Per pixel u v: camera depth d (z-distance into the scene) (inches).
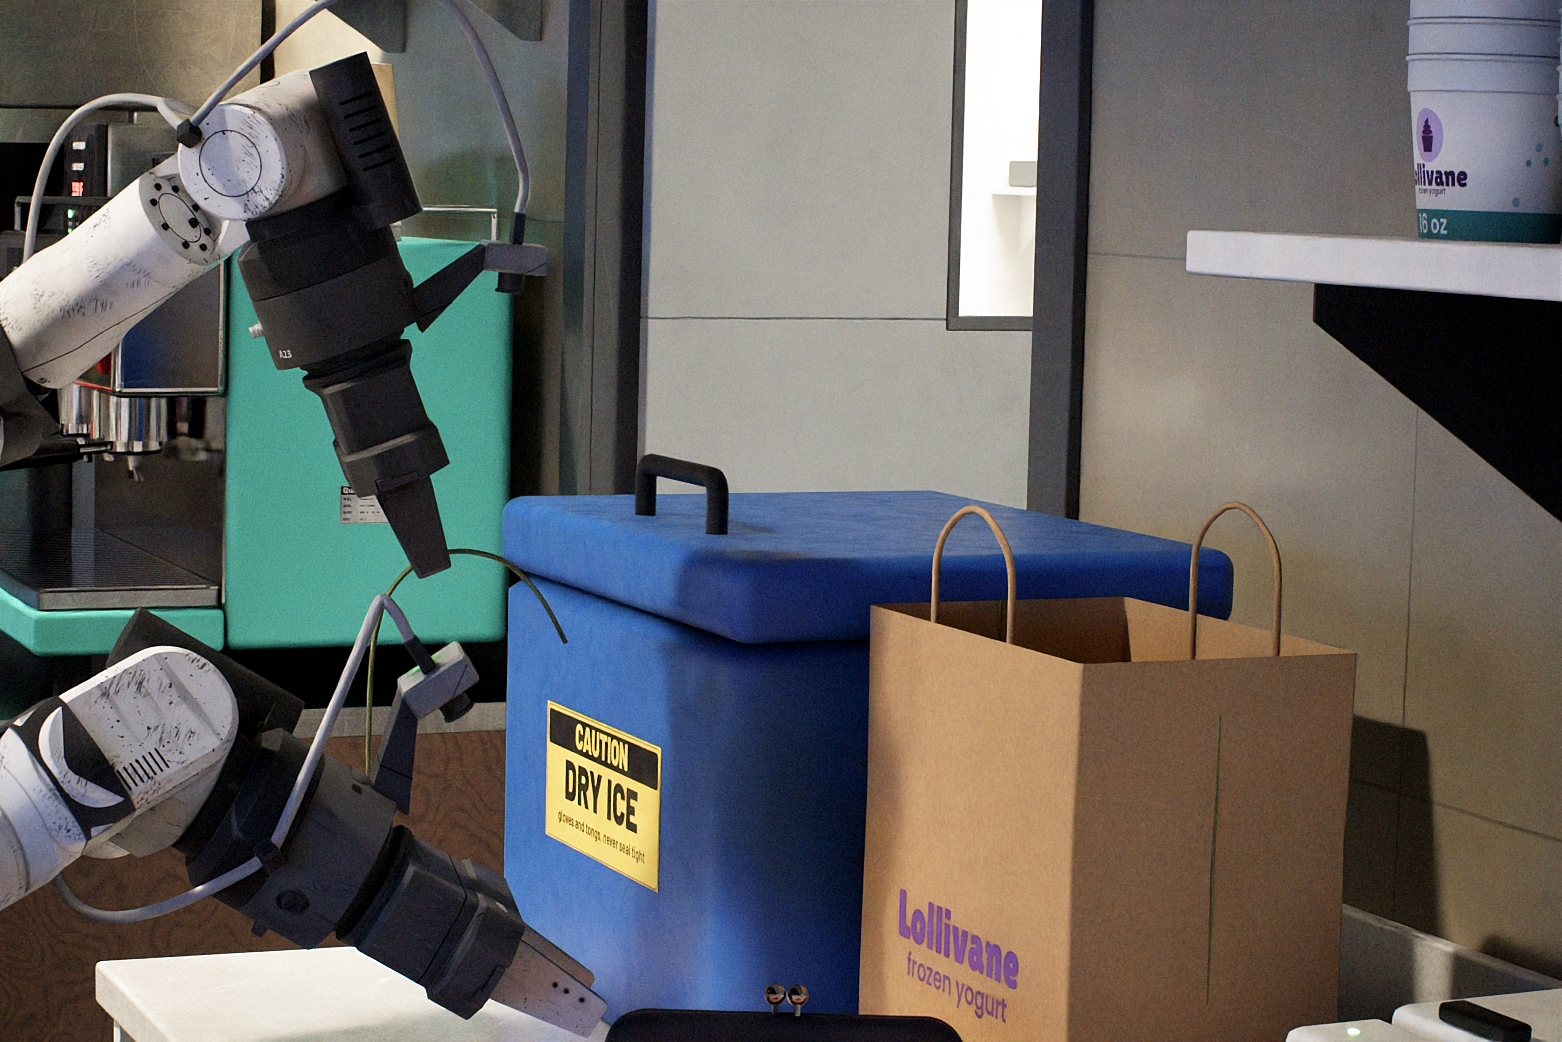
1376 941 85.82
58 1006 133.19
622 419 138.68
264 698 65.88
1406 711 85.92
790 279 139.97
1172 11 95.76
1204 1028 70.78
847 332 141.58
